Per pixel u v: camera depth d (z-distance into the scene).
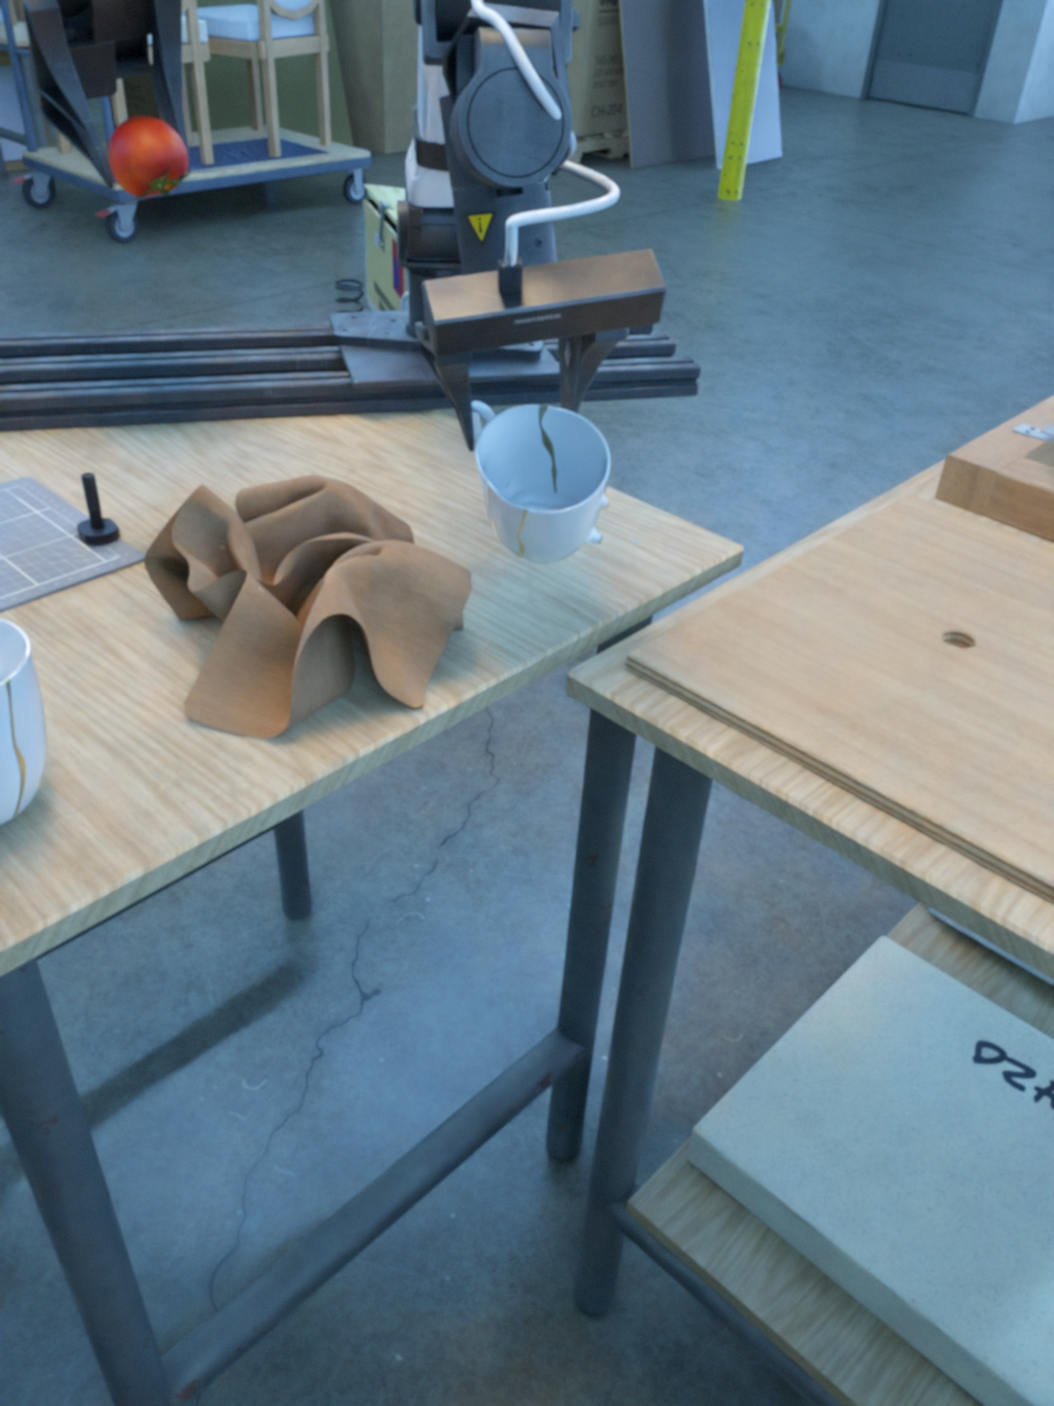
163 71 0.832
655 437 3.059
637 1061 0.921
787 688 0.688
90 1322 0.781
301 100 5.587
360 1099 1.368
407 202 0.981
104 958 1.524
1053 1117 1.060
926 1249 0.950
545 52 0.547
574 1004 1.153
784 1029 1.483
